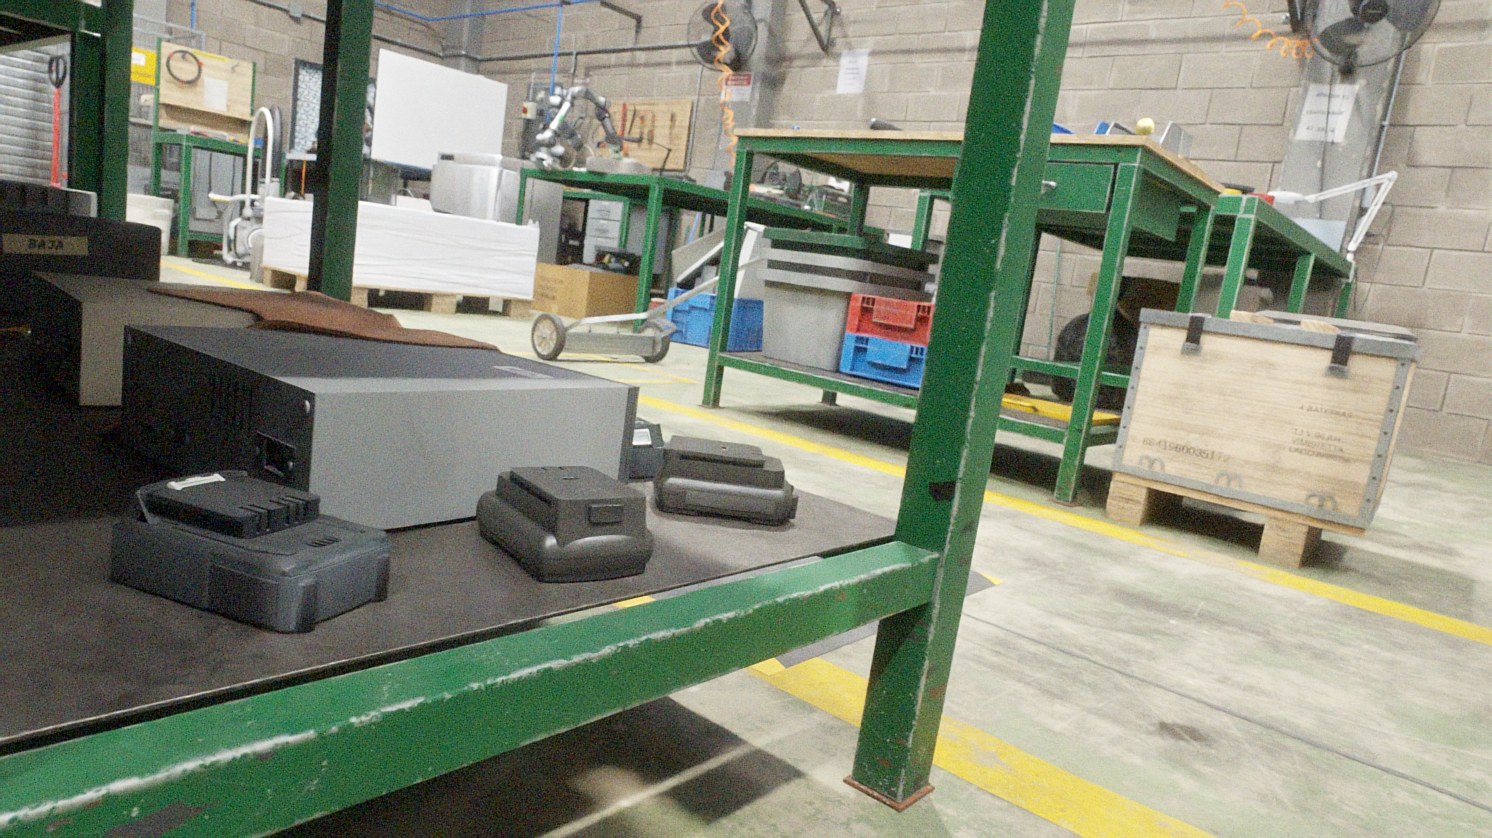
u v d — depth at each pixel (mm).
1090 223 2384
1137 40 5521
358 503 560
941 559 731
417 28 9650
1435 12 4196
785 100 7239
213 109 6426
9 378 864
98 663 375
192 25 8072
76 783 303
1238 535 2041
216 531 445
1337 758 973
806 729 879
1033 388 5280
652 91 8179
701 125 7815
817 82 7038
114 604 430
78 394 787
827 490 1917
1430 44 4616
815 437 2552
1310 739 1012
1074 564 1607
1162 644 1256
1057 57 692
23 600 421
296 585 423
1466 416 4567
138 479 620
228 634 417
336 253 1394
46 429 709
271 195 5330
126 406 683
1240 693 1118
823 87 7004
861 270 2566
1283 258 4342
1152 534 1930
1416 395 4690
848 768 818
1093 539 1813
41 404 784
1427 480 3555
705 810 723
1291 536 1807
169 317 816
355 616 456
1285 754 965
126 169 2073
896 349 2462
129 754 323
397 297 4942
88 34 2051
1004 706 991
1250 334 1828
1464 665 1346
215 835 334
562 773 747
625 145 8306
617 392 721
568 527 537
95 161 2109
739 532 702
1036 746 908
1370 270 4802
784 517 732
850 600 640
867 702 779
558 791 721
